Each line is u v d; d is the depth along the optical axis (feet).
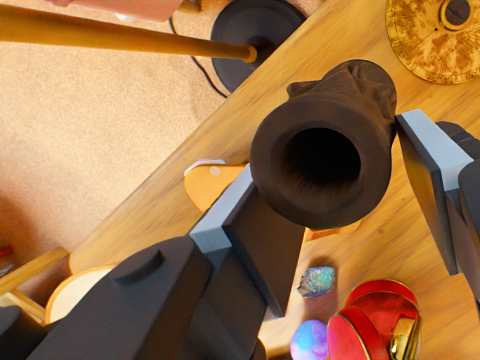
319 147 0.237
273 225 0.177
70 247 2.827
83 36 0.784
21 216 2.721
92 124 2.420
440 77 0.615
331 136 0.299
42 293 3.020
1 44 2.224
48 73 2.290
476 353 0.883
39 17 0.683
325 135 0.284
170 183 0.712
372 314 0.829
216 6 2.115
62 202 2.666
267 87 0.633
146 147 2.479
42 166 2.551
